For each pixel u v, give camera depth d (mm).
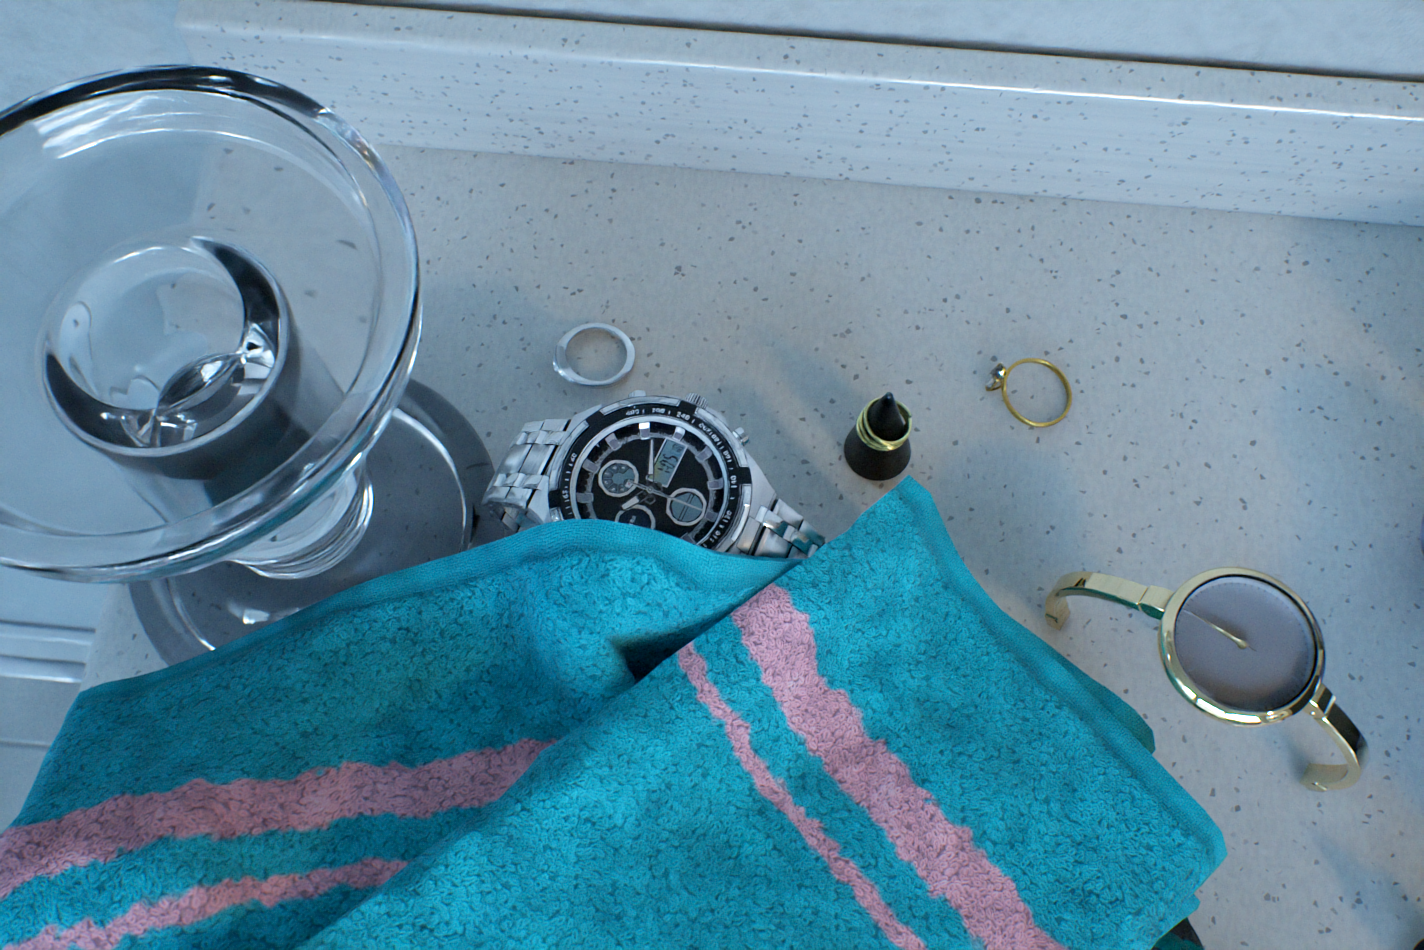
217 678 322
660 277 409
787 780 307
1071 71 374
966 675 325
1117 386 393
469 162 425
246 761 301
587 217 417
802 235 414
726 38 380
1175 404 391
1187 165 395
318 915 281
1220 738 355
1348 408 390
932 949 288
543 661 317
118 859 276
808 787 306
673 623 312
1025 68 375
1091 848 306
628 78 385
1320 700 311
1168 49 376
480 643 325
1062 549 375
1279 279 406
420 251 413
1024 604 369
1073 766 315
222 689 319
